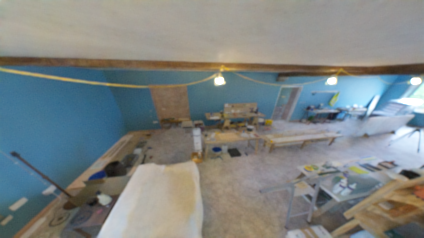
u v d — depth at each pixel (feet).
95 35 2.087
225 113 14.594
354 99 18.387
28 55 3.940
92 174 7.444
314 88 15.907
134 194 4.389
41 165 5.858
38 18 1.499
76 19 1.522
